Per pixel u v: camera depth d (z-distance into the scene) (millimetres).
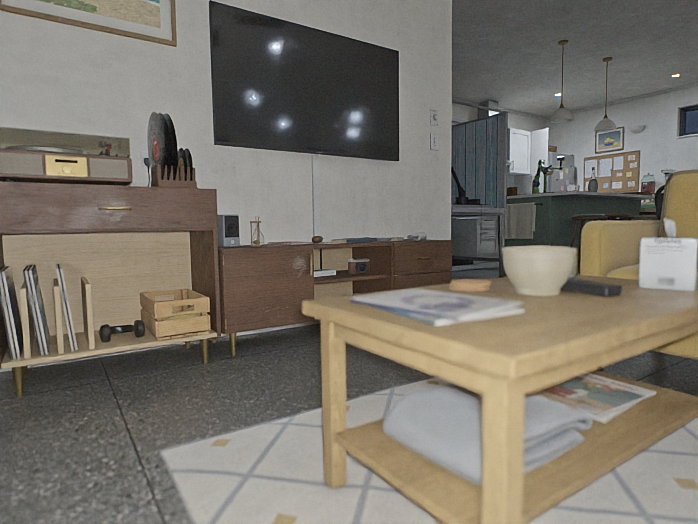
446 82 3230
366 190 2888
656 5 4127
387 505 932
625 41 4936
